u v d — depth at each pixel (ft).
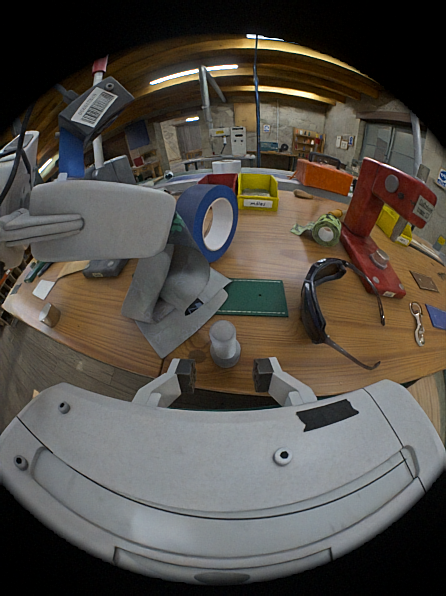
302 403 0.195
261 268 0.772
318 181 1.417
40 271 1.122
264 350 0.552
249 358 0.542
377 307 0.580
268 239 0.908
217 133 4.786
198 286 0.684
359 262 0.680
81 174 0.211
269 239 0.907
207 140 9.763
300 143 8.326
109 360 0.573
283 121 6.861
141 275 0.583
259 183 1.322
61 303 0.812
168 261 0.589
